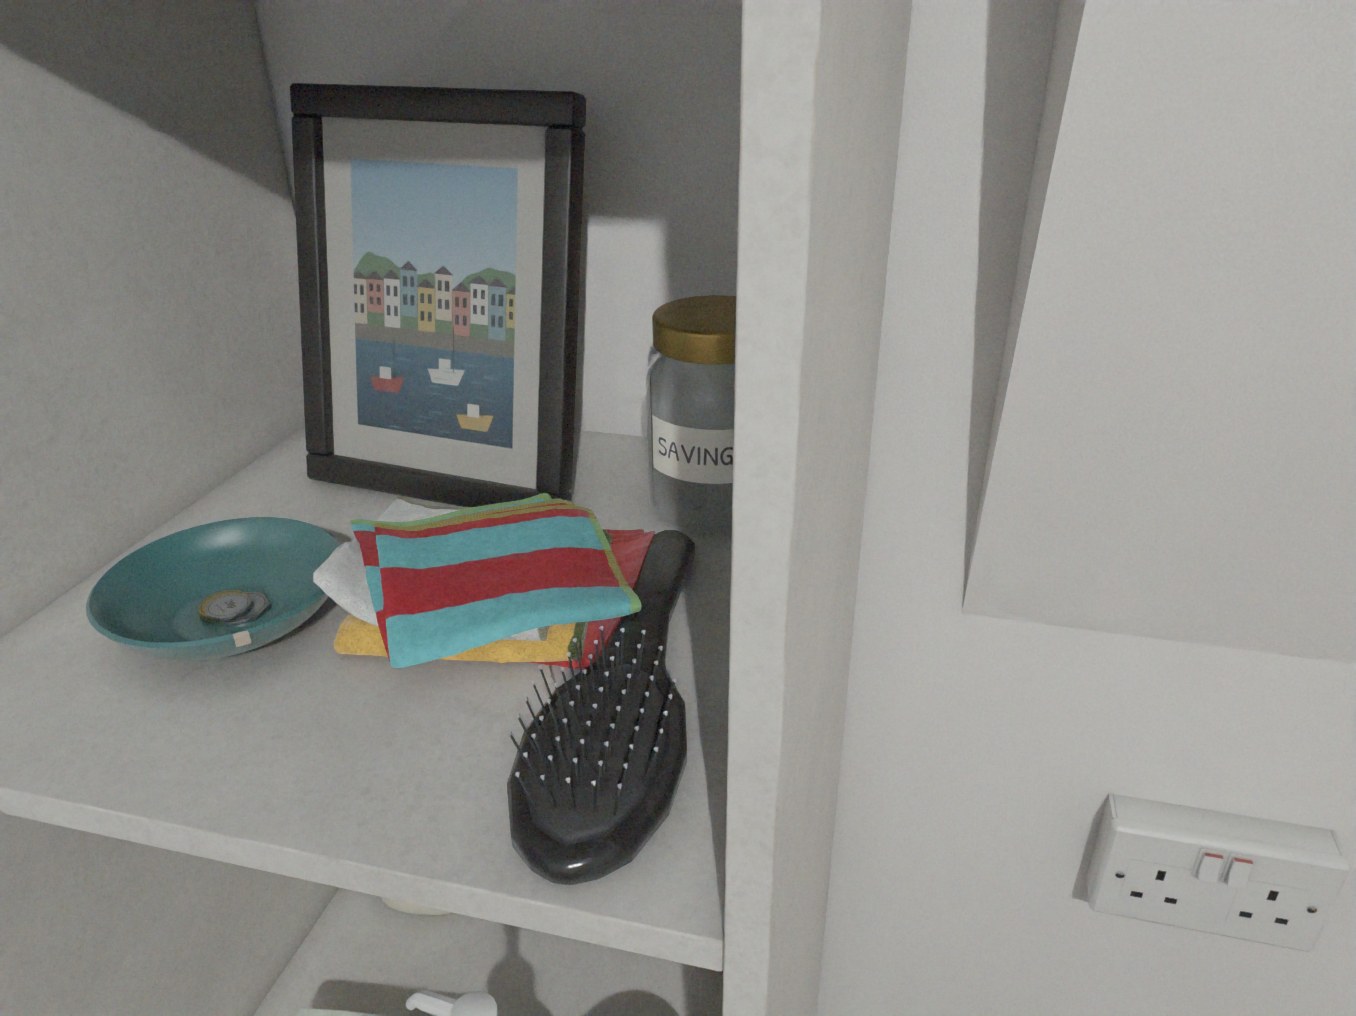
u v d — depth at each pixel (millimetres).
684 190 572
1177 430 512
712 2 521
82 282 484
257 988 695
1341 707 624
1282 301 447
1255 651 620
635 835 337
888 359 589
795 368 215
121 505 524
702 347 487
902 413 603
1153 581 596
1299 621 592
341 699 420
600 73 552
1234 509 541
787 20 183
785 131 192
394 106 510
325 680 431
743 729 268
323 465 586
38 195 454
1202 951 749
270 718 410
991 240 543
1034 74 499
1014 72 501
